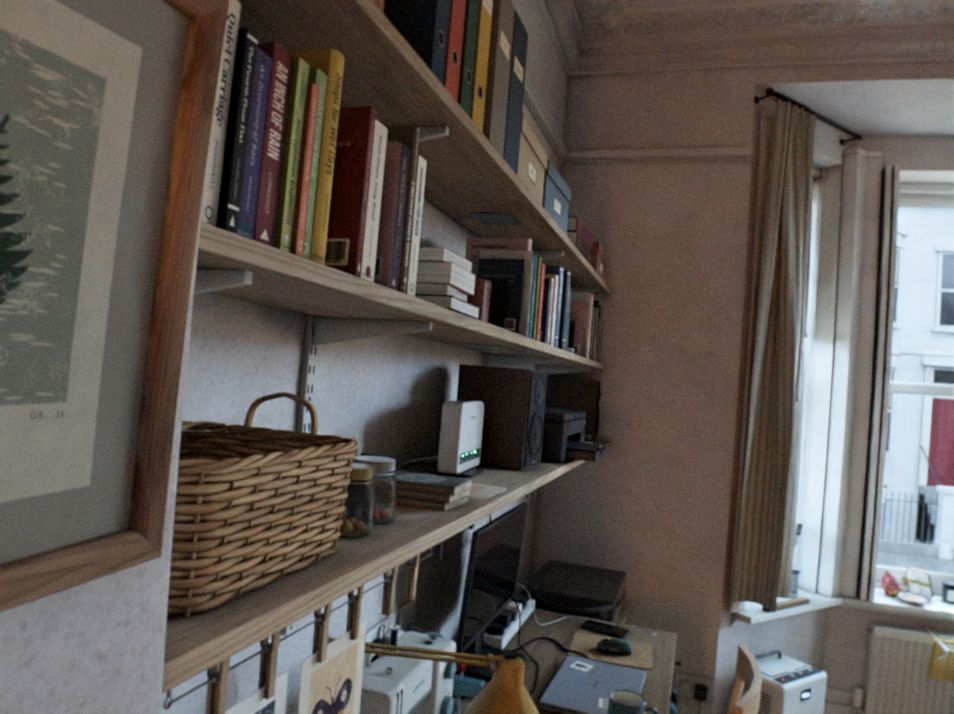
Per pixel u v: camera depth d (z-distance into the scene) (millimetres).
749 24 2613
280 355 1064
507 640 1968
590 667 1801
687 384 2726
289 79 652
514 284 1552
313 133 681
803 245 2705
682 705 2655
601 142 2893
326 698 694
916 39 2477
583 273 2363
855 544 2956
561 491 2860
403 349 1505
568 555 2835
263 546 607
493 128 1208
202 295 887
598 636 2085
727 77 2743
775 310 2683
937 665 2702
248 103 586
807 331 3130
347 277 750
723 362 2687
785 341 2592
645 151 2805
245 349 980
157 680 426
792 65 2665
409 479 1114
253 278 687
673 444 2729
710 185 2741
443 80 979
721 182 2728
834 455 2976
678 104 2799
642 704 1439
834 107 2843
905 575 3116
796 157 2671
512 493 1303
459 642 1586
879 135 3083
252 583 600
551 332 1831
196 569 524
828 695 3000
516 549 1988
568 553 2835
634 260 2821
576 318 2400
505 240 1611
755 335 2573
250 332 989
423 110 1019
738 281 2687
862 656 2982
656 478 2742
